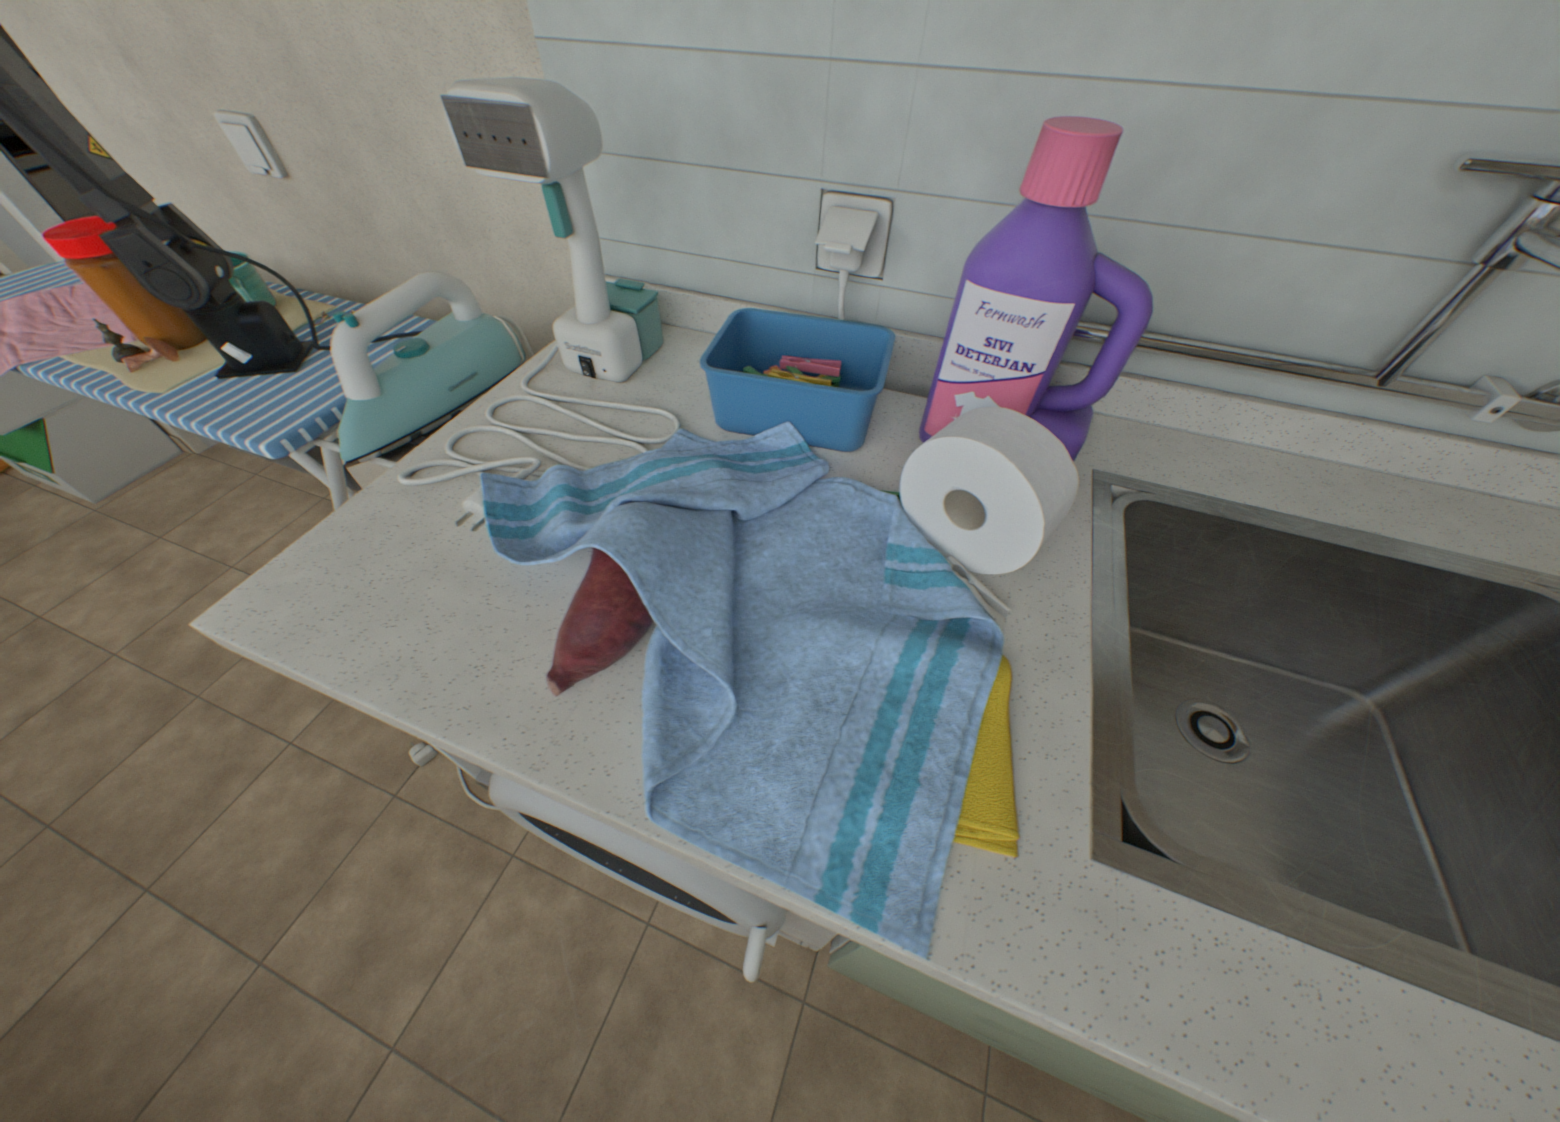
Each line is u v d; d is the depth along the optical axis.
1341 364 0.543
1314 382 0.536
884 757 0.372
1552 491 0.545
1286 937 0.319
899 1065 0.938
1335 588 0.552
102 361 0.756
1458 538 0.527
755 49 0.535
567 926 1.064
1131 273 0.443
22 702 1.359
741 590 0.477
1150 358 0.602
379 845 1.155
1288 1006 0.298
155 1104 0.902
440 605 0.468
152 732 1.311
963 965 0.309
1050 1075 0.931
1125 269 0.444
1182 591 0.624
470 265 0.875
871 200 0.588
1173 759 0.583
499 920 1.070
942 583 0.466
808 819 0.352
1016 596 0.478
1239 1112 0.280
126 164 1.005
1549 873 0.438
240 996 0.992
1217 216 0.498
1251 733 0.603
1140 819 0.358
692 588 0.429
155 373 0.737
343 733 1.312
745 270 0.702
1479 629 0.525
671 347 0.752
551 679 0.400
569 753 0.386
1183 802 0.555
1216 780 0.569
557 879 1.116
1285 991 0.303
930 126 0.528
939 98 0.510
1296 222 0.481
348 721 1.332
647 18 0.549
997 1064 0.940
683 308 0.766
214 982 1.005
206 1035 0.958
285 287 0.912
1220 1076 0.280
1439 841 0.522
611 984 1.007
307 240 0.973
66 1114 0.894
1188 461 0.599
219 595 1.575
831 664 0.415
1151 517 0.571
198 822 1.182
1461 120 0.409
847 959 0.749
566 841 0.841
